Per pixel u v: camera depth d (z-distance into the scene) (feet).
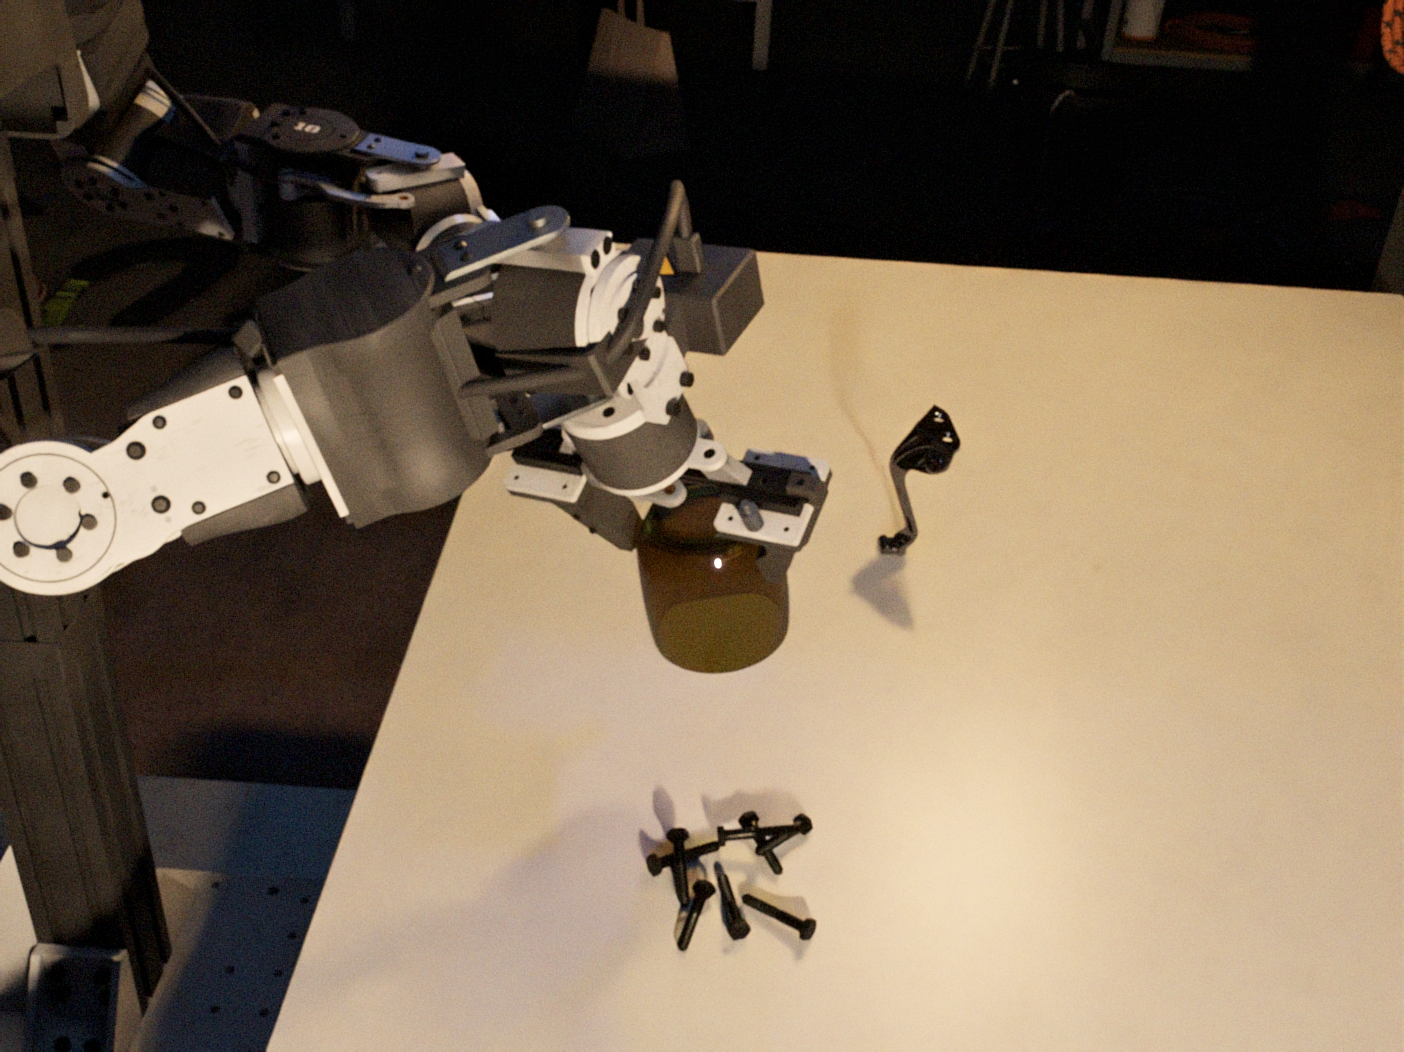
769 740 2.878
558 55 16.171
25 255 2.547
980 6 19.141
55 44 2.394
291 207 3.180
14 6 2.252
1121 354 4.459
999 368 4.335
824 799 2.745
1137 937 2.496
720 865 2.590
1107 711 3.006
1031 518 3.629
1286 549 3.566
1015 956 2.448
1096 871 2.622
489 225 2.015
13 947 3.236
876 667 3.092
